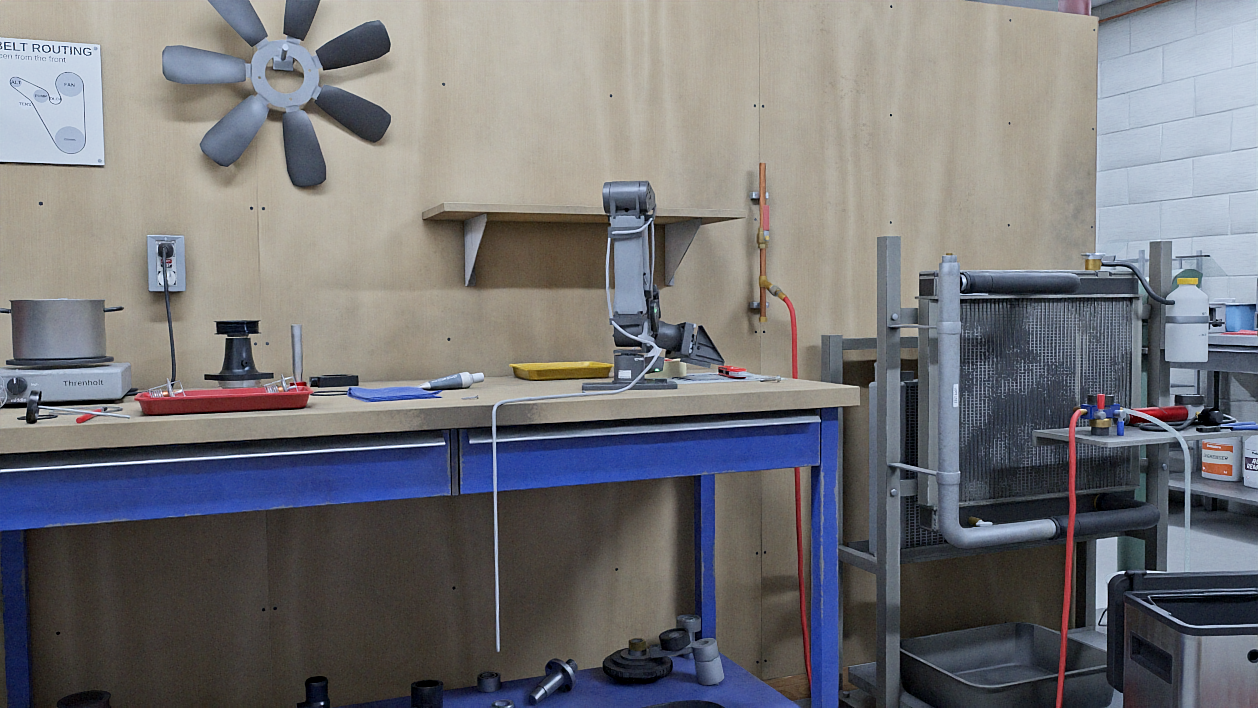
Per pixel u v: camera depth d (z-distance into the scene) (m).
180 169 2.170
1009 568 3.053
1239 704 1.928
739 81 2.650
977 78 2.931
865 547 2.734
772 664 2.764
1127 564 3.280
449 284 2.394
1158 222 5.514
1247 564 4.154
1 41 2.034
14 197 2.060
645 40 2.549
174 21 2.154
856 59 2.779
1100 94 5.847
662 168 2.581
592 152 2.510
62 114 2.079
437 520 2.407
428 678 2.416
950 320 2.264
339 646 2.336
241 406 1.683
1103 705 2.457
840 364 2.709
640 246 2.041
